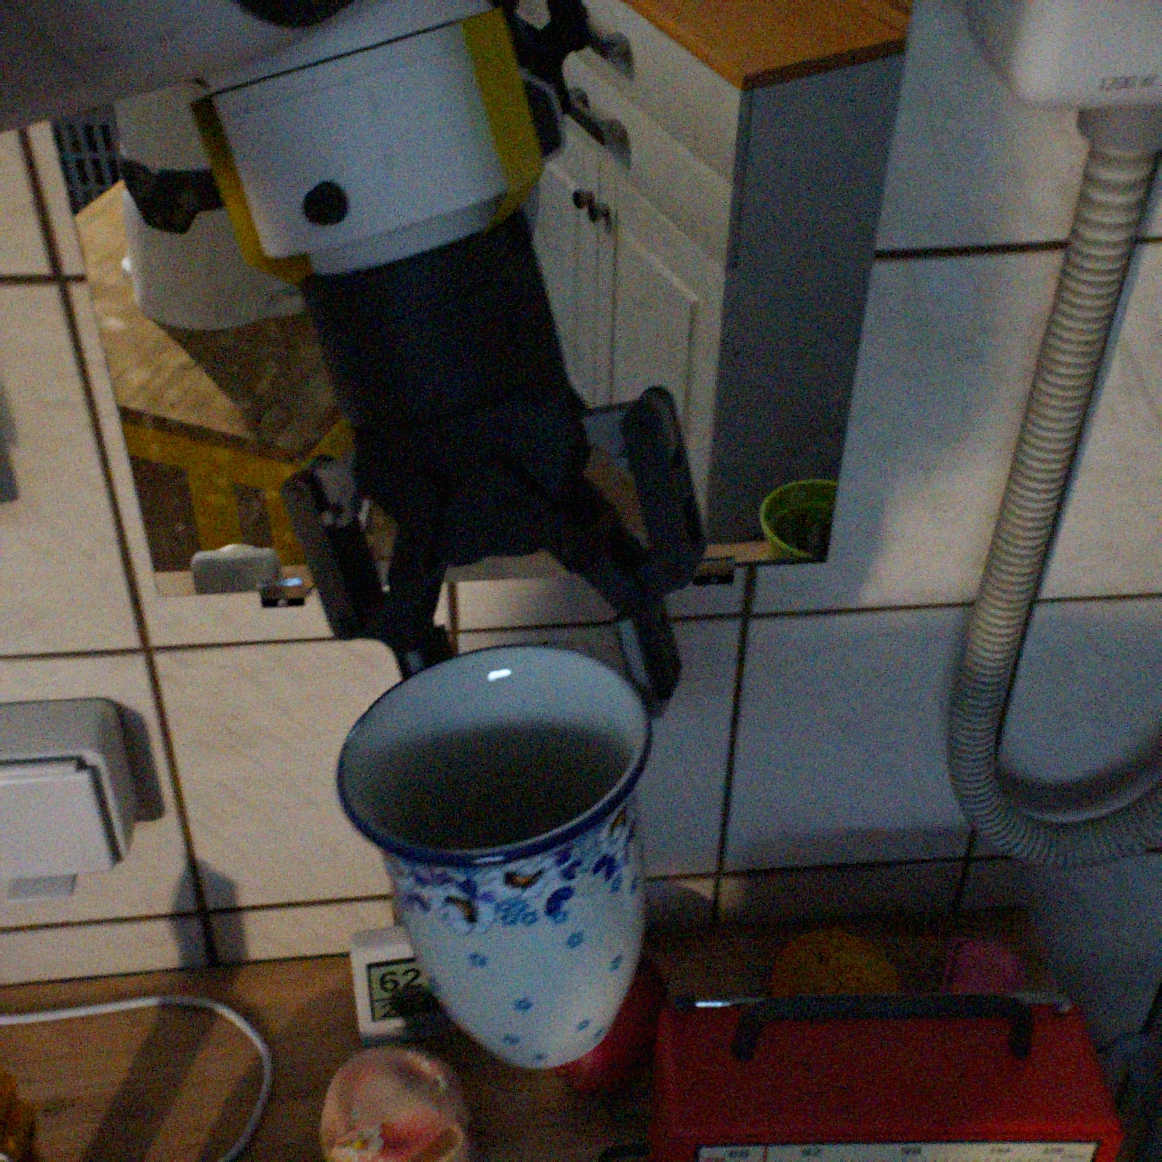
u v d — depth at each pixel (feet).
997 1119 2.488
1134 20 1.798
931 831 3.112
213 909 3.054
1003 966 3.034
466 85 1.457
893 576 2.670
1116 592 2.743
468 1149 2.750
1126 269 2.337
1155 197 2.261
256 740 2.770
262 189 1.488
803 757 2.940
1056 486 2.340
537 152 1.570
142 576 2.513
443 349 1.511
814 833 3.082
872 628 2.746
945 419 2.472
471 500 1.653
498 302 1.525
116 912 3.020
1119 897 3.299
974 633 2.550
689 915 3.208
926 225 2.251
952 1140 2.478
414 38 1.418
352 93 1.414
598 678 1.706
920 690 2.856
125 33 1.178
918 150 2.177
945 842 3.138
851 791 3.014
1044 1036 2.599
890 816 3.071
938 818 3.089
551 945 1.597
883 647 2.778
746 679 2.794
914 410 2.454
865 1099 2.505
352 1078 2.692
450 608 2.626
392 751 1.706
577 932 1.603
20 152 2.061
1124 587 2.738
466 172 1.463
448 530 1.676
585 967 1.634
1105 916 3.337
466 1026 1.714
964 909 3.279
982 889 3.242
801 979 3.010
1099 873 3.243
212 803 2.859
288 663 2.663
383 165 1.434
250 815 2.890
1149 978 3.492
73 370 2.268
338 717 2.756
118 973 3.136
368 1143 2.609
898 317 2.344
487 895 1.544
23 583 2.501
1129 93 1.859
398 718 1.718
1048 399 2.245
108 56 1.204
